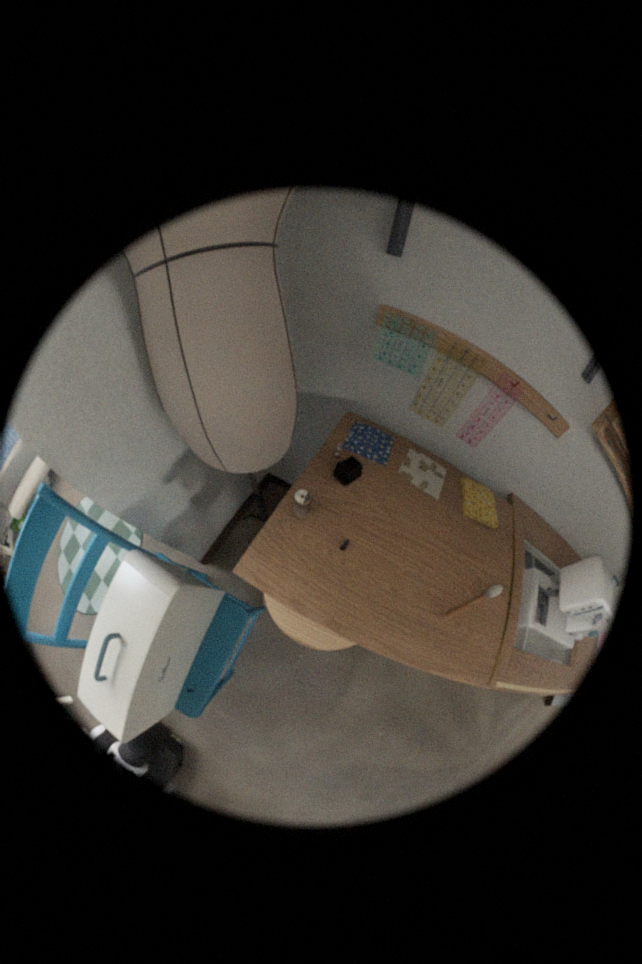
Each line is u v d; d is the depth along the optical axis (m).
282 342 0.209
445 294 0.225
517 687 0.220
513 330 0.197
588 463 0.234
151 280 0.092
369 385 0.493
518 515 0.428
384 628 0.292
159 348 0.162
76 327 0.114
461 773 0.409
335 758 0.590
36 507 0.179
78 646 0.271
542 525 0.426
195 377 0.186
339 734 0.667
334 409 0.619
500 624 0.295
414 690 0.787
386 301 0.297
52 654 0.475
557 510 0.391
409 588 0.325
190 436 0.271
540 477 0.377
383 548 0.355
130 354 0.256
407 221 0.117
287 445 0.367
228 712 0.676
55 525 0.232
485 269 0.132
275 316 0.178
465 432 0.445
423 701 0.752
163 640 0.292
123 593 0.283
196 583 0.410
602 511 0.246
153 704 0.263
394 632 0.290
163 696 0.306
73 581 0.286
